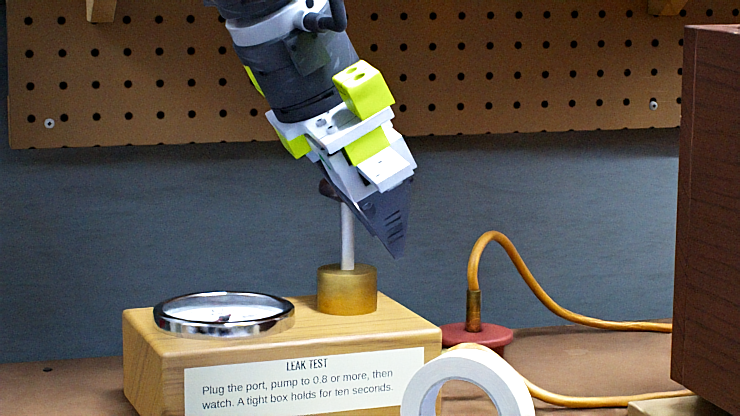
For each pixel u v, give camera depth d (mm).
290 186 1374
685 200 1119
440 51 1361
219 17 1305
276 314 1120
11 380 1249
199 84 1309
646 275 1482
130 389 1169
